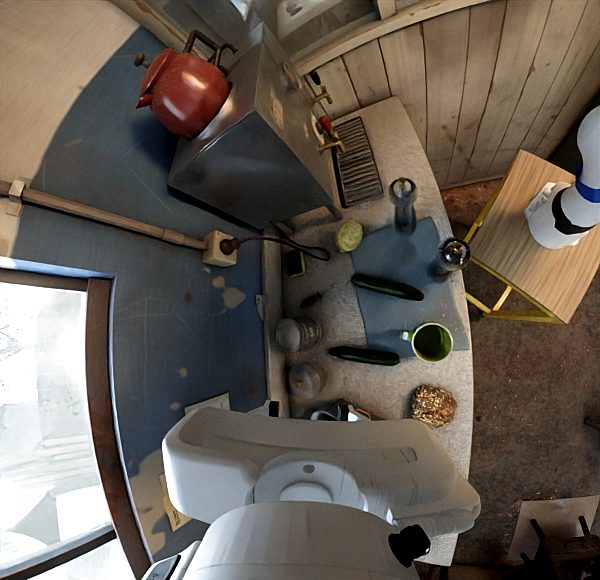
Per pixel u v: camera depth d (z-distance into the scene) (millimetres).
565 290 329
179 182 342
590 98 283
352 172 596
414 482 73
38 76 133
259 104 230
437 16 274
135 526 207
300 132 353
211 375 414
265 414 172
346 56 431
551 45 213
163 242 363
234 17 646
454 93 496
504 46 285
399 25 315
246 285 565
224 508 74
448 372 394
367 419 153
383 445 107
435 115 608
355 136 589
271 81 276
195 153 289
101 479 201
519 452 666
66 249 210
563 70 258
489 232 464
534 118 481
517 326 822
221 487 76
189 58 194
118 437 232
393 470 84
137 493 212
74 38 159
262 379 557
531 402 701
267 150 296
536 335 752
